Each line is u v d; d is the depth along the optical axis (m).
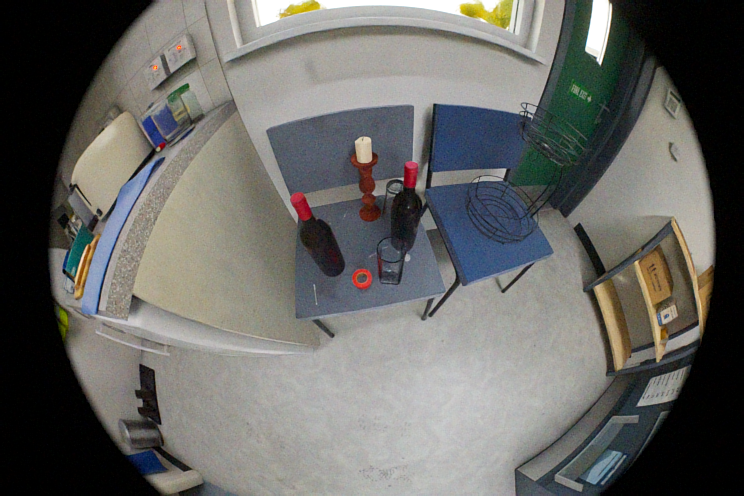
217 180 0.330
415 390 0.733
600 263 0.918
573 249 1.085
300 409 0.671
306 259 0.577
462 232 0.618
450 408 0.670
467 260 0.564
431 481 0.442
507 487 0.312
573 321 0.808
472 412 0.645
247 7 0.154
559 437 0.418
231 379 0.706
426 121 0.580
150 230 0.149
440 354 0.819
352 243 0.604
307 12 0.237
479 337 0.847
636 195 0.506
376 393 0.731
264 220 0.564
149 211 0.146
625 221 0.645
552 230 1.183
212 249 0.302
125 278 0.094
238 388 0.685
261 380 0.731
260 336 0.406
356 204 0.690
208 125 0.273
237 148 0.410
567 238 1.141
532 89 0.450
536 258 0.557
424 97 0.501
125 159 0.158
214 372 0.708
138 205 0.132
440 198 0.700
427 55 0.377
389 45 0.345
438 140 0.550
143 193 0.147
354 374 0.780
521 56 0.341
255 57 0.281
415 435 0.607
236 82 0.318
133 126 0.152
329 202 0.832
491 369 0.752
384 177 0.616
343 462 0.522
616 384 0.411
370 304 0.504
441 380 0.750
